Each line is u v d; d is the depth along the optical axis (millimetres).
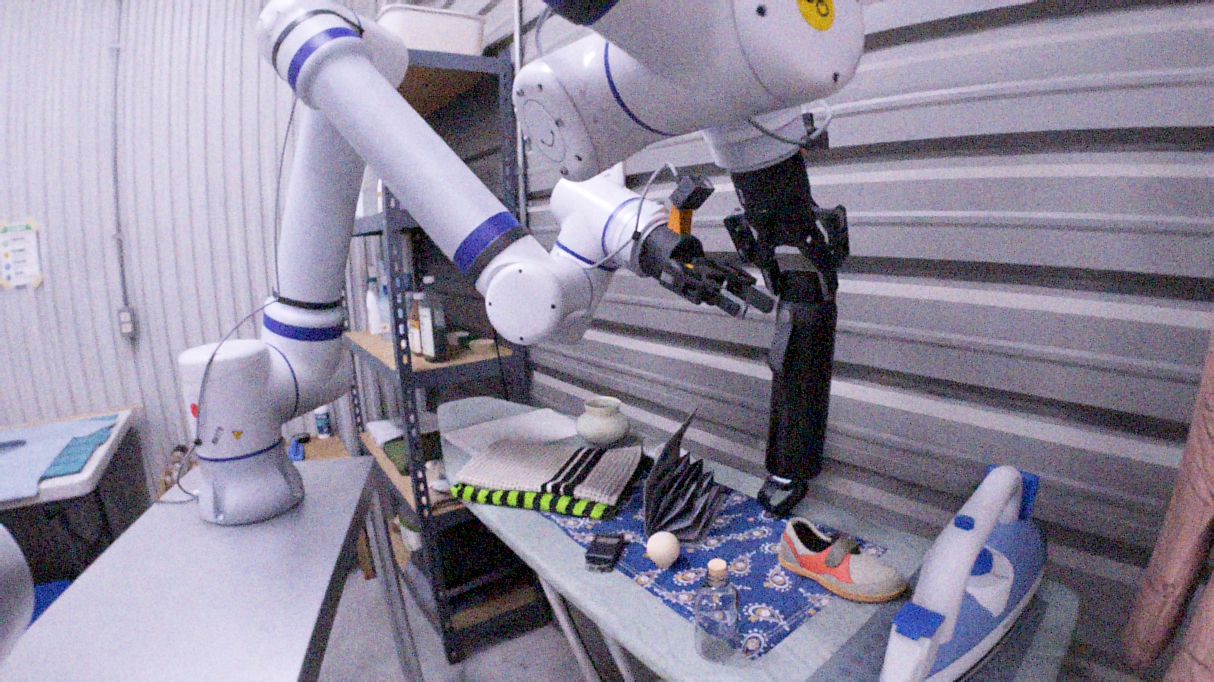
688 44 255
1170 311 418
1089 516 488
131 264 1559
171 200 1629
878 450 719
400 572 1771
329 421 2004
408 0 2057
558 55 365
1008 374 564
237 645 494
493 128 1522
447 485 1418
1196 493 219
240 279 1826
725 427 979
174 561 637
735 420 934
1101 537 482
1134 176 421
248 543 711
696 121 329
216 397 743
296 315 887
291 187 849
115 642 453
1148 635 247
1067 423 523
